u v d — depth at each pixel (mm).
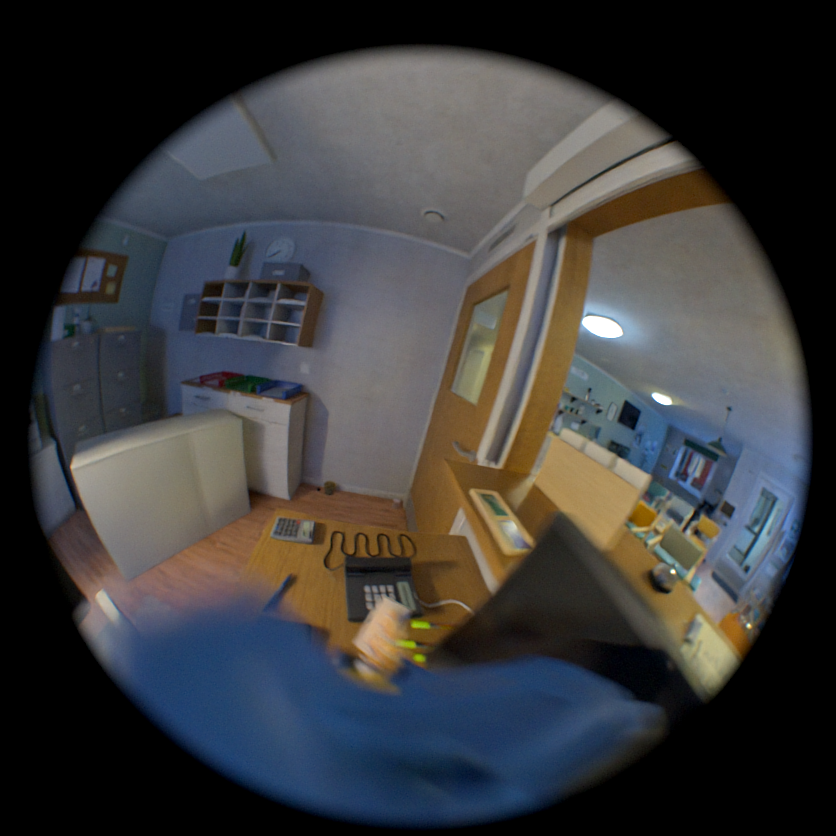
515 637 142
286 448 1522
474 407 1069
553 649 105
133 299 771
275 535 591
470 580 657
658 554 1319
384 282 1550
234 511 1274
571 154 191
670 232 317
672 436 4518
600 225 391
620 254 707
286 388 1697
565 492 551
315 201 941
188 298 1129
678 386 1852
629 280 870
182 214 569
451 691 58
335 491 2088
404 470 2160
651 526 1400
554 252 541
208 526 1052
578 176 251
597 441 4088
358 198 935
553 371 640
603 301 1323
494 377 914
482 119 255
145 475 605
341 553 639
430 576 645
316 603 450
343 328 1640
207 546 983
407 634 438
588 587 109
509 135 304
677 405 2555
